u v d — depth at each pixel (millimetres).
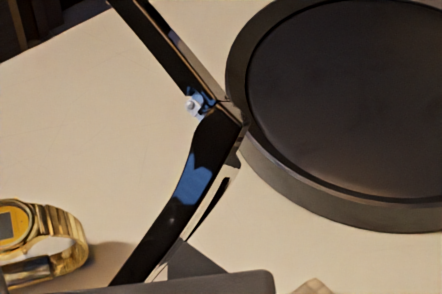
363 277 361
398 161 387
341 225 381
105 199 394
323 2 474
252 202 392
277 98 418
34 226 333
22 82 452
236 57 433
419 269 364
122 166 408
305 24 458
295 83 425
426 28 455
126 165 409
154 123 428
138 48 470
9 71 458
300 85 424
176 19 488
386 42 447
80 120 431
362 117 408
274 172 384
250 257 370
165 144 418
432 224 371
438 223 372
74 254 367
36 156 413
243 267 366
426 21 460
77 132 425
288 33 453
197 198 126
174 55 128
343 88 422
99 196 395
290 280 361
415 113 409
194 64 130
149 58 464
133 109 436
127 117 432
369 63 435
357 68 433
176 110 435
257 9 493
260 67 434
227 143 125
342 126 404
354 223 376
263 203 391
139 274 128
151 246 128
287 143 396
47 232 335
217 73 454
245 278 106
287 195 388
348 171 384
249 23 449
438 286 357
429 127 402
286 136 399
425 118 407
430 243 373
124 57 465
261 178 399
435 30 454
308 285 358
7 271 364
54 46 472
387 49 443
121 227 382
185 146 417
